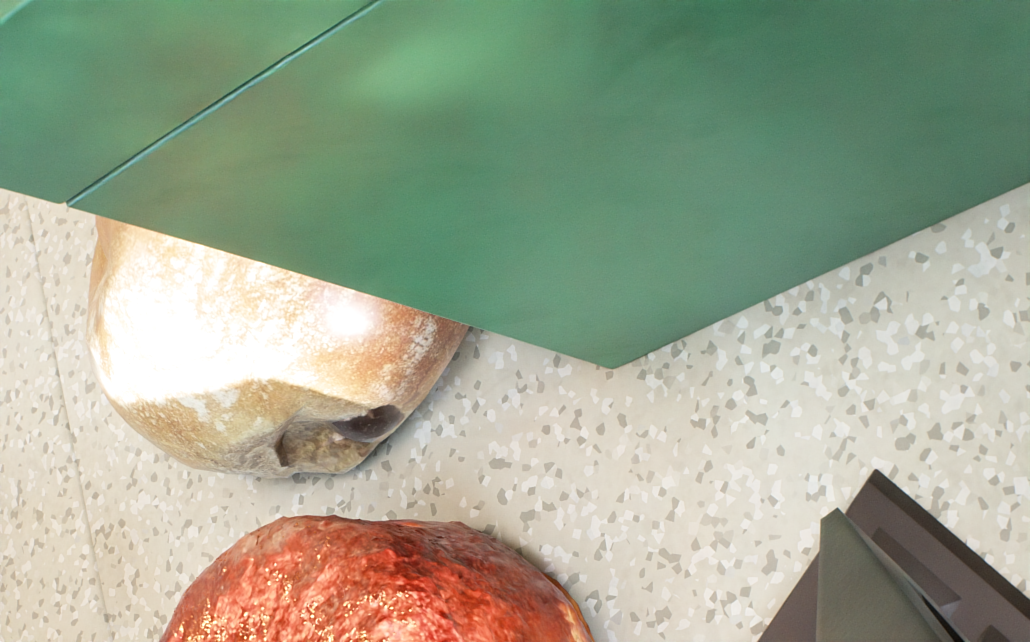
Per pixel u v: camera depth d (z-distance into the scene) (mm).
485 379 448
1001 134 340
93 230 547
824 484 387
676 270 379
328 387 436
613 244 363
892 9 293
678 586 408
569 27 287
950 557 363
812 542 388
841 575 124
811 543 388
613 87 306
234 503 499
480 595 394
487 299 378
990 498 363
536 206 343
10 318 569
